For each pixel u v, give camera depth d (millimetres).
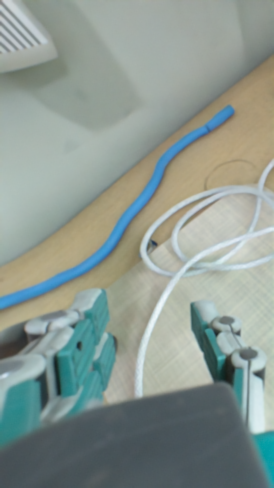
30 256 316
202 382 202
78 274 279
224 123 372
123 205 329
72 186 327
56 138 299
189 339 221
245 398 97
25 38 229
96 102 309
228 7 374
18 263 313
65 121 298
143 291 254
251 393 102
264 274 237
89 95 303
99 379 122
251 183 302
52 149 300
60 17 281
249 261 240
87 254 300
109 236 291
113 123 328
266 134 341
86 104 304
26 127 285
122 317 244
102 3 294
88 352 109
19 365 87
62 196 324
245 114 373
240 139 346
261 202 280
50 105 288
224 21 376
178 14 335
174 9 332
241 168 318
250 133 349
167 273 251
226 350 122
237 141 346
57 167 309
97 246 303
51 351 94
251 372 112
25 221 313
